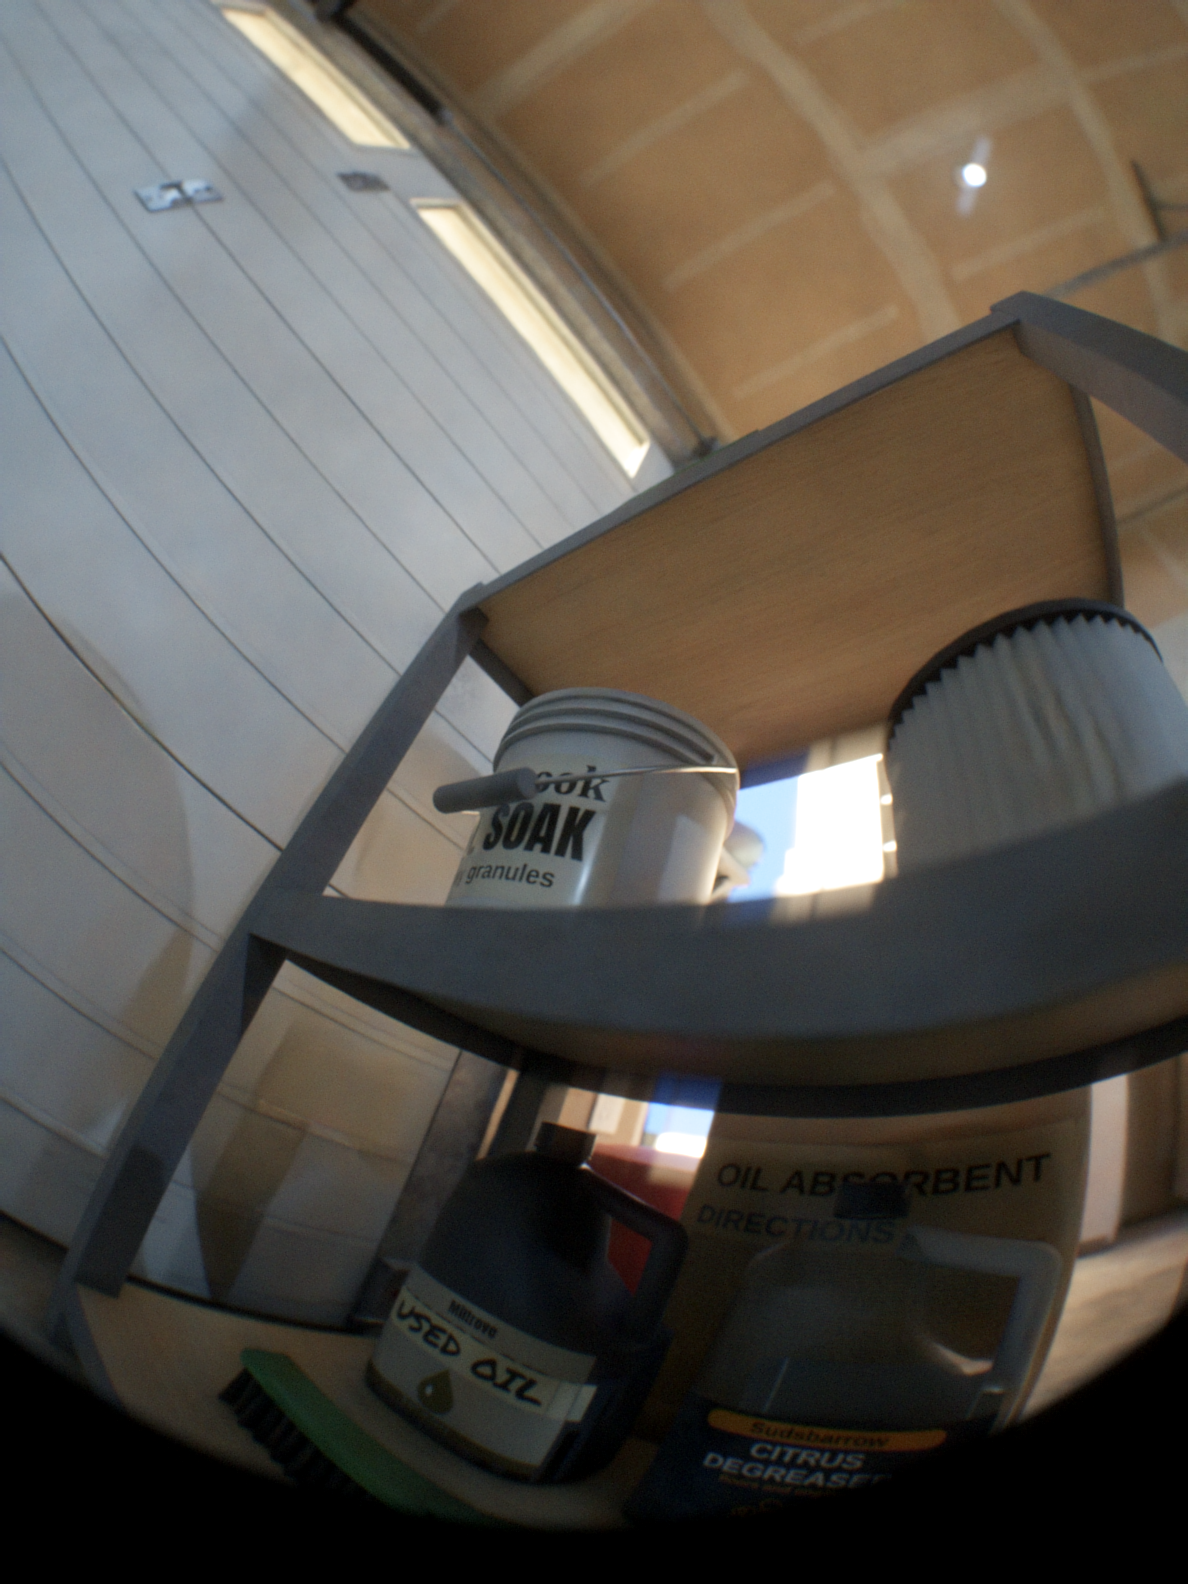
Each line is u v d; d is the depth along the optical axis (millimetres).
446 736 692
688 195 1910
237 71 743
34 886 272
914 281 1831
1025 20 828
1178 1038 129
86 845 325
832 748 566
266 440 624
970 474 354
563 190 2023
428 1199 368
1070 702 170
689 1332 159
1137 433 1744
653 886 307
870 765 1940
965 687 221
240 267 658
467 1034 403
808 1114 281
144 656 433
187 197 581
